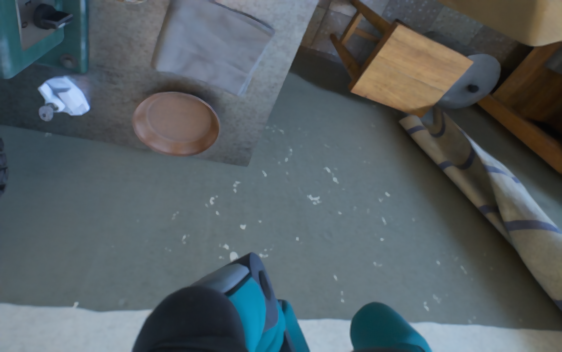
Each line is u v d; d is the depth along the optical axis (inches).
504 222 24.13
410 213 25.34
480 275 22.18
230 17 15.71
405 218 24.63
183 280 15.43
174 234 17.27
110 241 15.84
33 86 17.62
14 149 18.41
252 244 18.31
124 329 13.07
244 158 22.43
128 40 16.43
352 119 36.03
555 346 19.28
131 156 20.85
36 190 16.79
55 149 19.35
